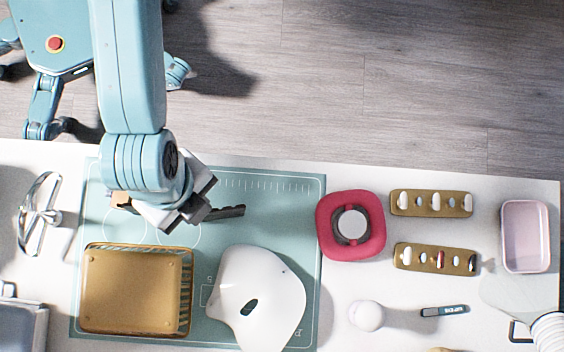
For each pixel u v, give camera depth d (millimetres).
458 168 1804
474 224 999
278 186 978
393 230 985
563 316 703
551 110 1860
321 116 1790
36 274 926
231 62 1790
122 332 924
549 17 1908
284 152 1765
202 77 1776
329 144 1780
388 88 1821
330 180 988
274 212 972
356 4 1851
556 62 1886
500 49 1874
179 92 1764
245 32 1807
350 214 949
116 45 583
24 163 949
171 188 656
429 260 976
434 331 967
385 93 1818
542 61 1882
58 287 927
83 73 1539
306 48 1816
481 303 981
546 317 704
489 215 1003
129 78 592
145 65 589
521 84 1863
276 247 964
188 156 753
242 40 1803
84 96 1738
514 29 1889
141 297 855
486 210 1004
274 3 1829
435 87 1835
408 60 1840
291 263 962
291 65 1805
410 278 976
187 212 743
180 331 886
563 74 1882
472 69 1855
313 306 956
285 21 1823
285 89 1792
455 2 1883
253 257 932
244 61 1794
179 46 1784
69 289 928
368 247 947
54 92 1488
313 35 1824
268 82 1791
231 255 938
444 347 934
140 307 853
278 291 914
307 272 962
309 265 964
